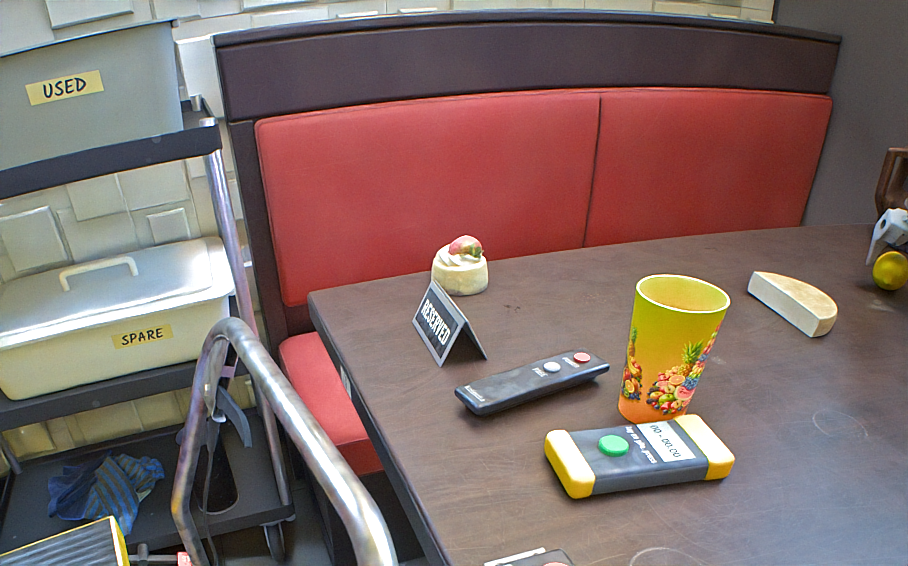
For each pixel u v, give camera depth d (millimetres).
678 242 896
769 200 1356
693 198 1311
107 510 1415
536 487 505
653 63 1106
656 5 1219
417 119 1074
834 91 1198
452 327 641
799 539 437
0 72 723
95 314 1027
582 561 442
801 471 492
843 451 507
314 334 1350
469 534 472
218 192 882
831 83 1196
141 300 1034
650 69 1114
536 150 1160
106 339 1045
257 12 1095
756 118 1196
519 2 1180
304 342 1323
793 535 440
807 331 662
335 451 358
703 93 1147
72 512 1422
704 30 1069
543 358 656
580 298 761
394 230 1213
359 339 720
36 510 1462
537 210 1254
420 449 554
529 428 565
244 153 1065
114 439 1617
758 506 466
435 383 634
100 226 1304
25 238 1265
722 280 785
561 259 862
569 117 1128
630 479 478
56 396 1090
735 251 863
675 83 1144
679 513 469
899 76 1018
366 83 1035
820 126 1237
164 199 1304
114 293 1072
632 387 538
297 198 1124
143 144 805
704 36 1078
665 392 517
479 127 1105
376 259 1248
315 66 995
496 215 1240
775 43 1105
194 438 621
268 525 1411
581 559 443
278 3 1085
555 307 746
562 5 1193
